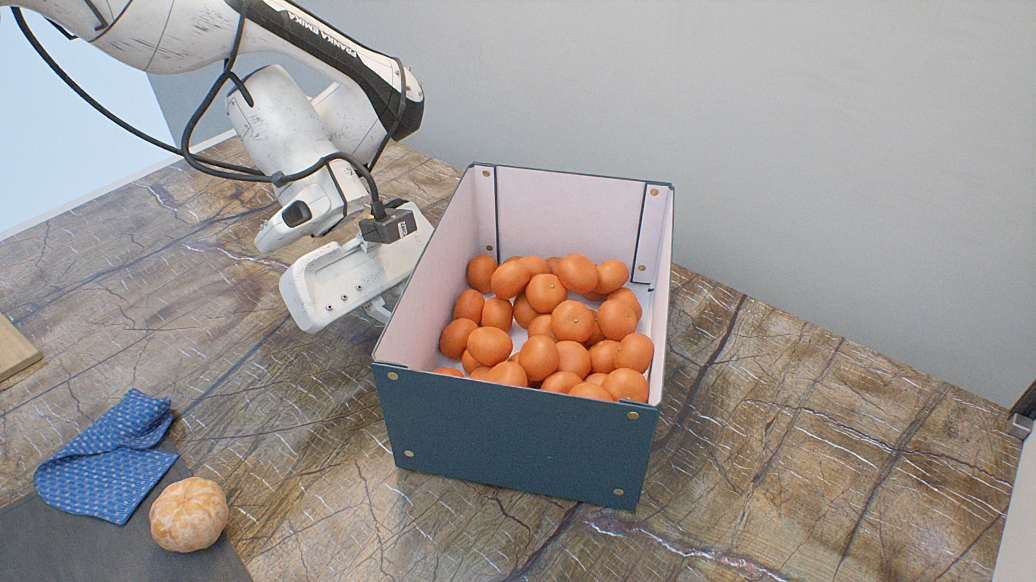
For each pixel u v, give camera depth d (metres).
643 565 0.612
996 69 0.699
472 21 1.125
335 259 0.683
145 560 0.612
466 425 0.604
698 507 0.656
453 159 1.364
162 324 0.851
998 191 0.761
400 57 1.294
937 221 0.822
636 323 0.782
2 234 1.001
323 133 0.700
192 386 0.774
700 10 0.865
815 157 0.876
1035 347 0.831
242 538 0.632
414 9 1.197
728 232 1.030
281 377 0.784
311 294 0.652
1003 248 0.791
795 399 0.758
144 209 1.045
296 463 0.695
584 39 1.003
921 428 0.728
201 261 0.948
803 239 0.954
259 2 0.616
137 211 1.041
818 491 0.670
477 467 0.649
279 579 0.603
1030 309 0.810
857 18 0.755
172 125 2.219
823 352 0.813
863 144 0.828
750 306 0.876
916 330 0.921
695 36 0.889
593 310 0.812
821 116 0.842
